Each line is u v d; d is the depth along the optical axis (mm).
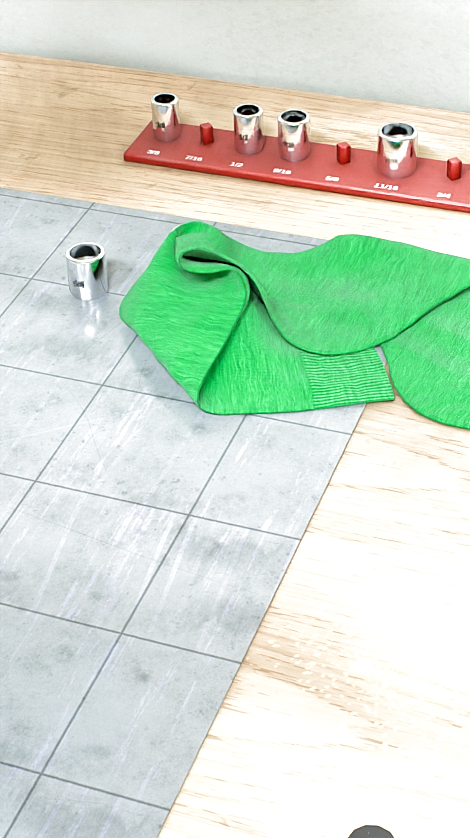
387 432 776
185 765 618
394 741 625
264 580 697
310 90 1098
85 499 744
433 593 688
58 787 613
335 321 841
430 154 988
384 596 687
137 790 610
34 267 903
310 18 1066
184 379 791
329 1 1054
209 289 825
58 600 693
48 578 704
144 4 1105
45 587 699
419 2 1032
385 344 827
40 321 861
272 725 634
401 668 655
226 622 678
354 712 638
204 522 728
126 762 621
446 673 651
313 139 1010
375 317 842
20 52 1165
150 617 682
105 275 873
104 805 605
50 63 1111
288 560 706
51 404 803
